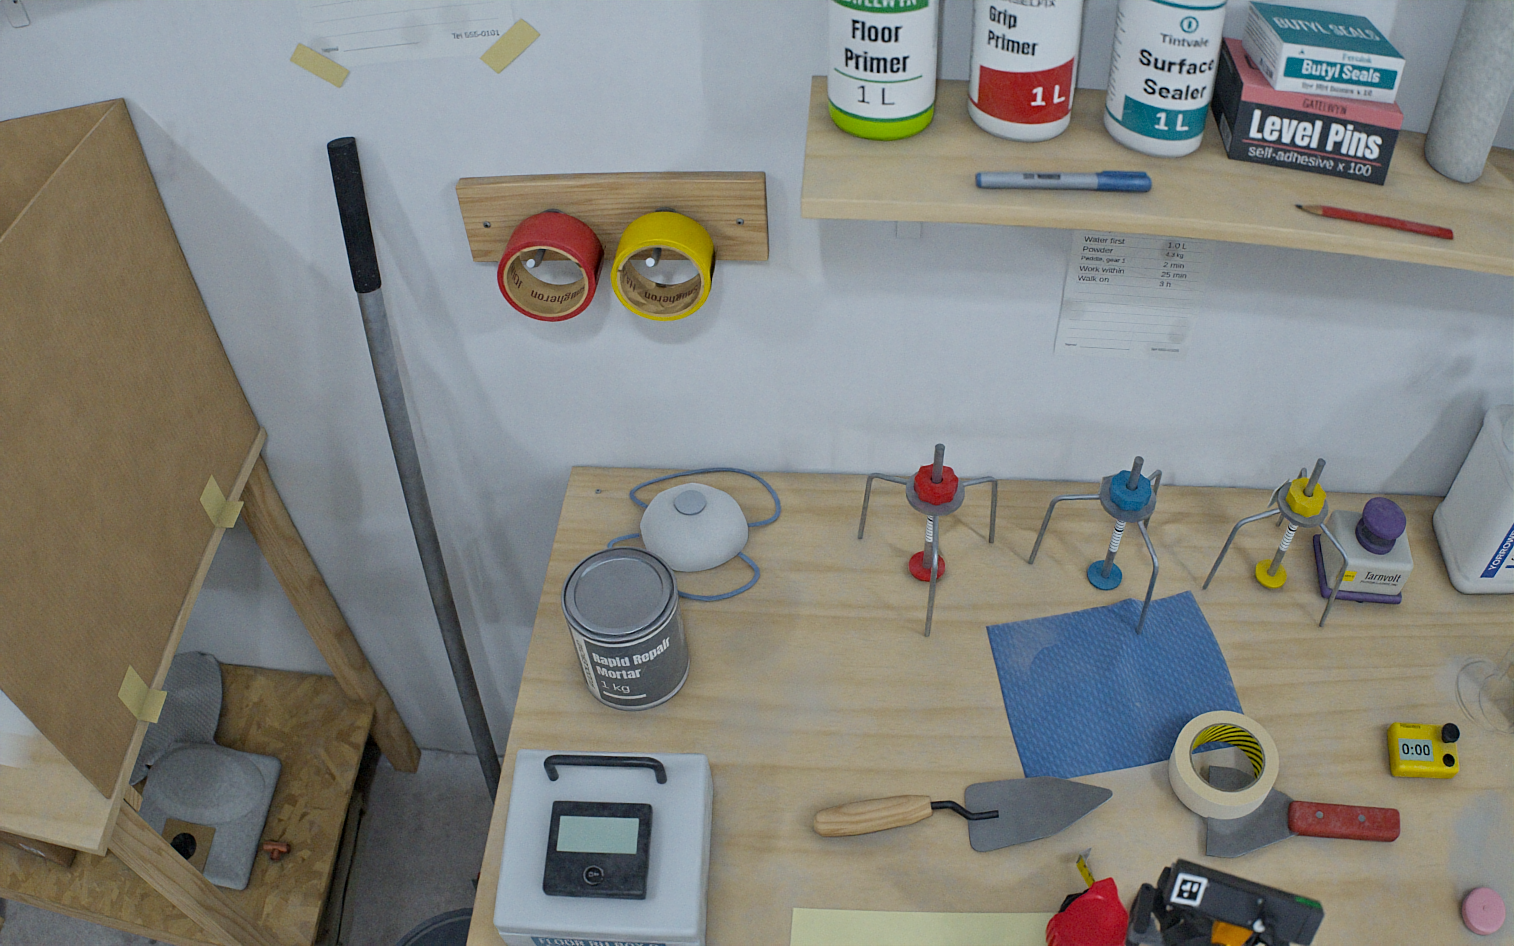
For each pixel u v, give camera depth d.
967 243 1.085
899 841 1.043
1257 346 1.141
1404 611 1.170
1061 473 1.321
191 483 1.201
